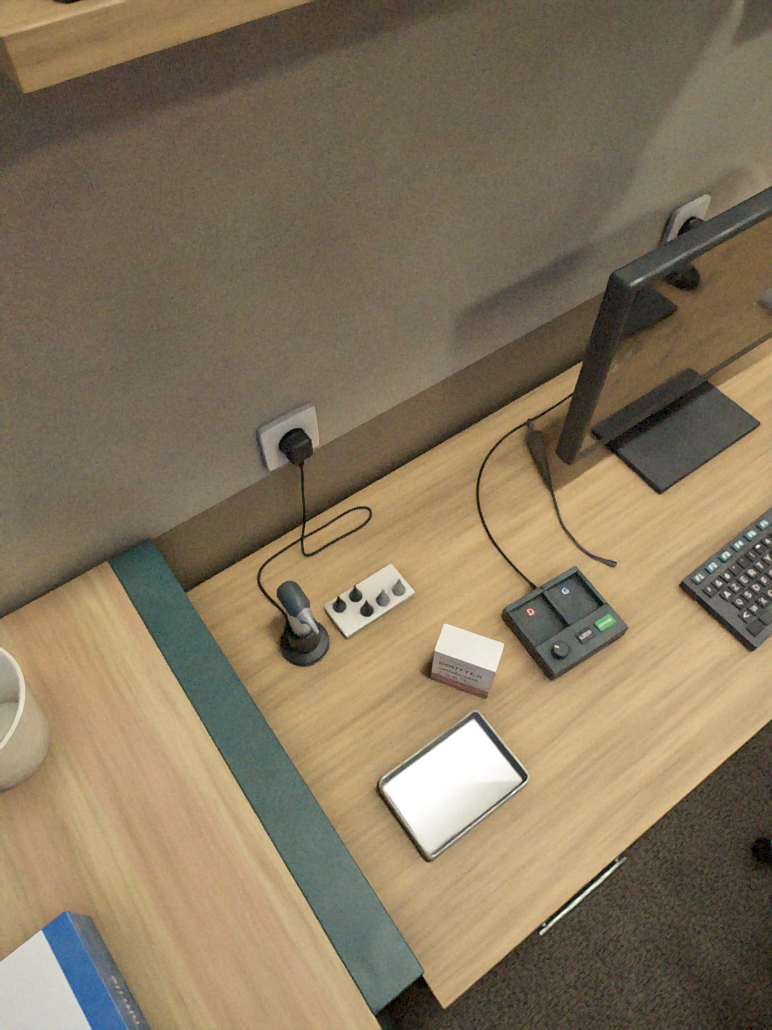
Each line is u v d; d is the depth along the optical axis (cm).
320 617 105.7
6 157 54.3
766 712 98.3
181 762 78.7
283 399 92.5
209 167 64.5
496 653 92.1
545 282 109.6
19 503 78.5
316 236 77.1
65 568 90.3
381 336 95.4
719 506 115.9
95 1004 61.7
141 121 58.2
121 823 75.4
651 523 114.2
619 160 99.4
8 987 62.3
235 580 108.9
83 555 90.6
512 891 86.8
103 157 58.4
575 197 99.3
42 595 91.2
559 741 96.2
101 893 71.9
